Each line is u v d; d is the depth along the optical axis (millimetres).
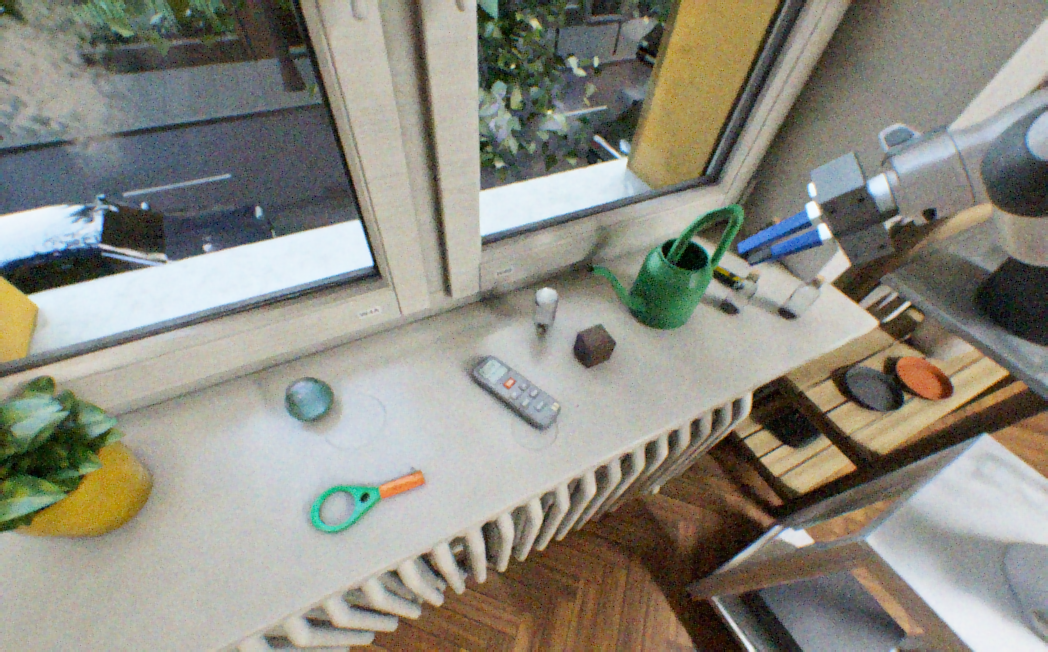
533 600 1205
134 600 477
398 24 408
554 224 739
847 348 1233
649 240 895
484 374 664
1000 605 590
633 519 1357
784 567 817
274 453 589
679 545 1316
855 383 1149
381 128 454
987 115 626
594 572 1257
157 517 531
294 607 480
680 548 1310
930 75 600
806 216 526
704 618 1199
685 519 1365
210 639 458
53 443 436
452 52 429
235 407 629
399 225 558
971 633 567
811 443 1401
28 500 385
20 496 385
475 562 779
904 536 641
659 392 682
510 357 711
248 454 586
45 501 389
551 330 752
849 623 993
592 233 756
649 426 644
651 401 671
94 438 469
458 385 672
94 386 536
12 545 504
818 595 1026
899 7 605
